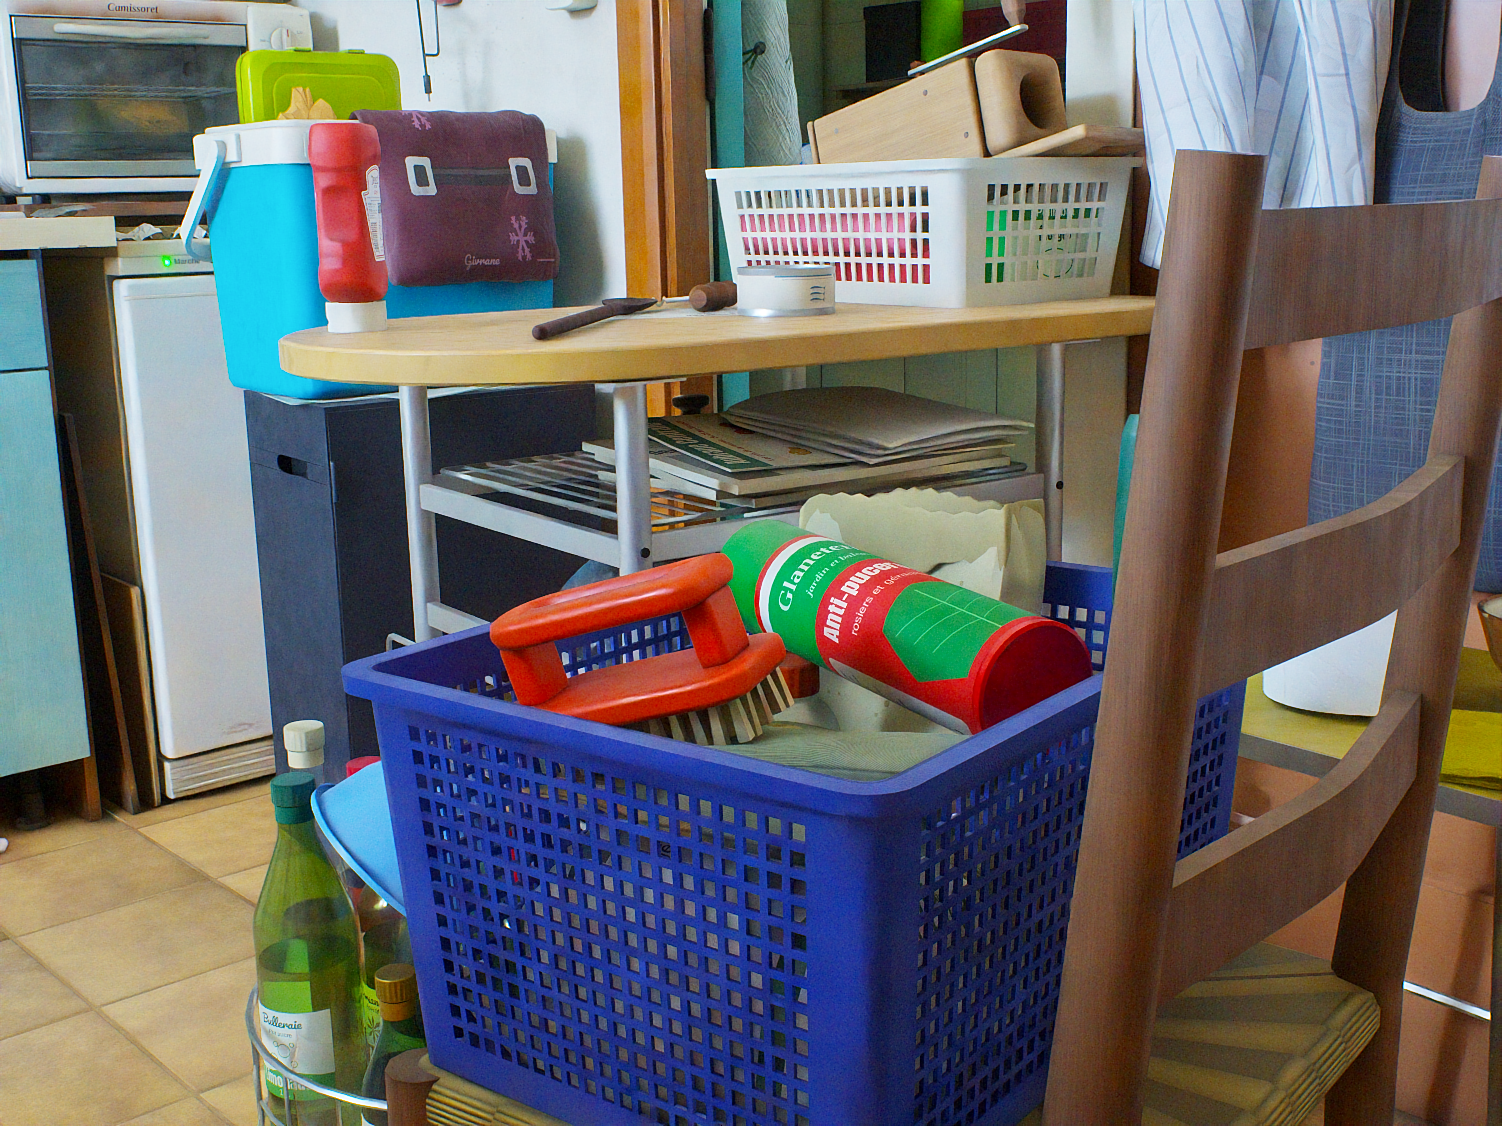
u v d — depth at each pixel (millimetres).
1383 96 1405
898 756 714
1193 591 549
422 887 796
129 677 2527
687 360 1219
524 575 2239
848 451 1375
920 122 1616
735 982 682
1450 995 1556
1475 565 832
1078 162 1542
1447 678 841
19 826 2453
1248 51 1461
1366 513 671
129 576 2503
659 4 2106
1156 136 1508
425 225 2065
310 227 2032
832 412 1431
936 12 4047
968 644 774
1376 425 1427
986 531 933
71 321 2513
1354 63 1372
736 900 735
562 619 783
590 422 2261
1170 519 542
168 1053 1792
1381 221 604
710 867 761
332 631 2124
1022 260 1544
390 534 2116
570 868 791
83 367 2506
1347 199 1385
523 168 2162
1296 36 1483
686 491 1378
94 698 2513
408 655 809
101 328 2433
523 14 2316
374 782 1348
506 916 870
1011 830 708
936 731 964
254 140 2032
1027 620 770
